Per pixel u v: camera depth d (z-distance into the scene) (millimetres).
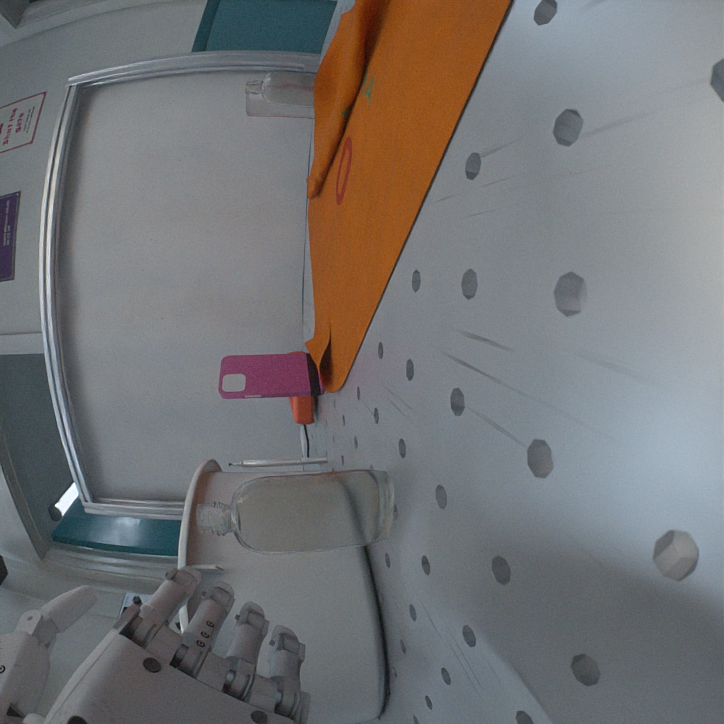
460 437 137
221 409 791
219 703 63
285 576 238
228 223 688
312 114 568
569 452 79
